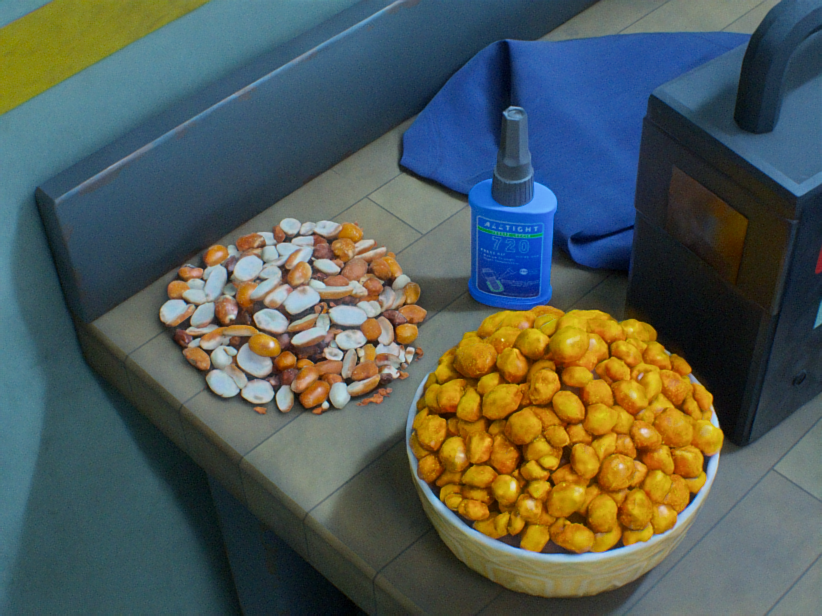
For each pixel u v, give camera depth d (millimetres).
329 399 603
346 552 548
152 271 648
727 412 570
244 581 788
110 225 611
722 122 499
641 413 489
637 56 751
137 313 641
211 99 626
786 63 474
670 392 503
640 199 551
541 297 635
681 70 748
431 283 652
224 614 915
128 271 635
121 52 592
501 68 735
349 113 697
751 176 486
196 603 881
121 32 585
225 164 647
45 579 747
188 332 624
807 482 566
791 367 555
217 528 852
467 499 487
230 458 584
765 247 498
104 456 731
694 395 519
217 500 737
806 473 569
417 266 660
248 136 649
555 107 700
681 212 531
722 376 561
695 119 502
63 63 569
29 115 571
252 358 608
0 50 540
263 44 658
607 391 484
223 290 639
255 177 669
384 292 642
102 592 795
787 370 554
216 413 597
